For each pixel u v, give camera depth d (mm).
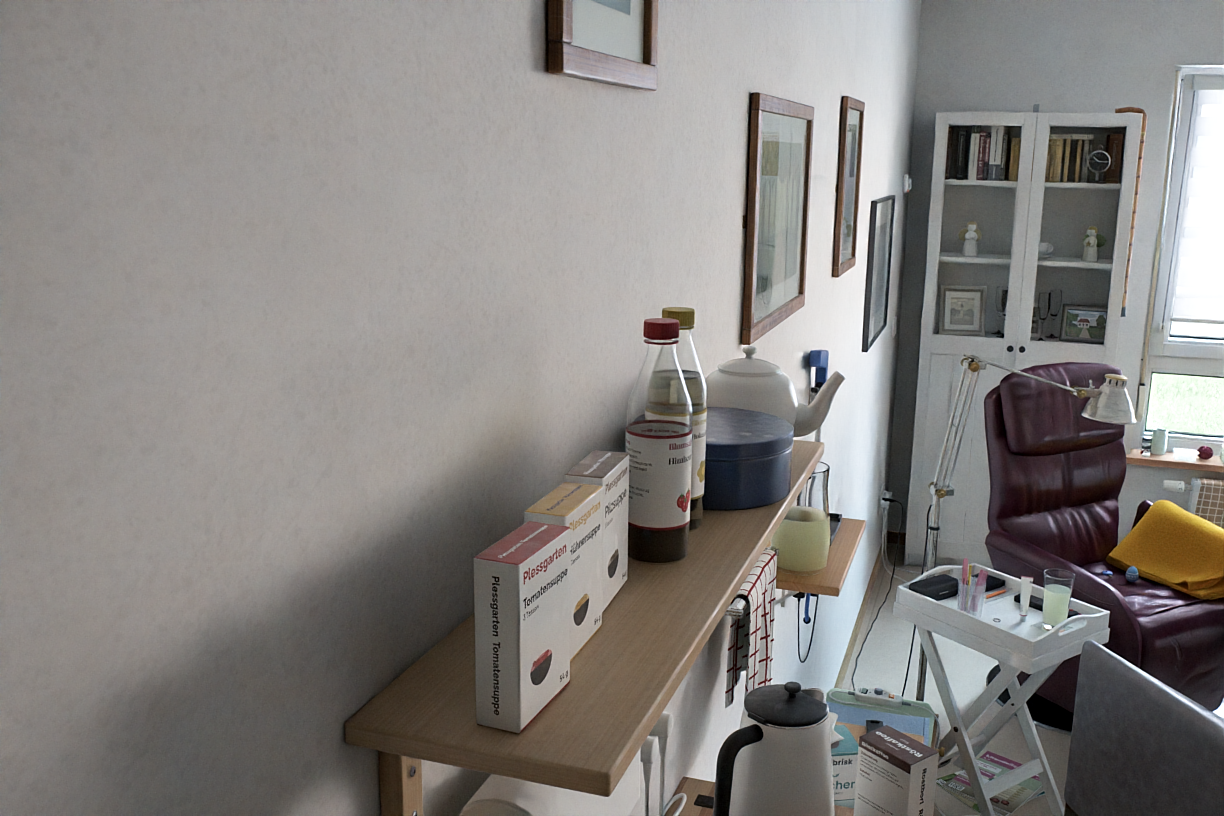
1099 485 3931
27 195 493
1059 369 3828
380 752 835
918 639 4356
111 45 532
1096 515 3920
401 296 815
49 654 527
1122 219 4534
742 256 1887
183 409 603
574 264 1143
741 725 1579
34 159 495
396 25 776
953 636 3030
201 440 619
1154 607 3484
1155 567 3763
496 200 954
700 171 1582
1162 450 4994
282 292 678
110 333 548
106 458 552
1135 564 3804
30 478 508
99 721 562
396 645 852
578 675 860
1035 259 4673
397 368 819
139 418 572
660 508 1075
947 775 3387
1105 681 2551
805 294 2546
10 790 511
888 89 3883
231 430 643
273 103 654
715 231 1695
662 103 1383
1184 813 2301
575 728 781
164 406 589
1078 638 2951
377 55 756
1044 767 3201
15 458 499
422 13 809
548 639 800
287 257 680
